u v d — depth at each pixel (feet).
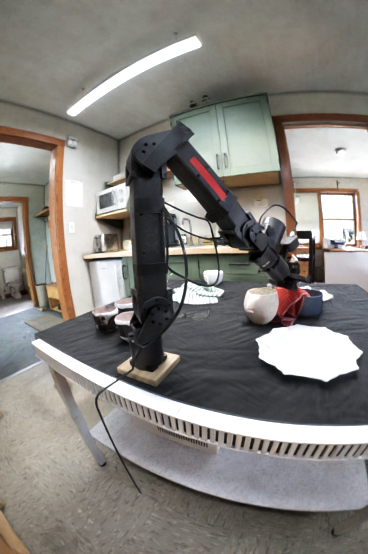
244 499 1.131
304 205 13.032
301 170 11.063
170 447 1.910
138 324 1.237
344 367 0.877
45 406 3.131
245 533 0.995
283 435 0.604
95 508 1.310
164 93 4.442
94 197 6.435
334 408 0.649
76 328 1.819
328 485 0.987
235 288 3.069
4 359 4.600
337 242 10.169
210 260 4.275
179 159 1.018
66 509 1.171
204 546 0.892
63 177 5.192
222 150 4.303
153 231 1.013
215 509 1.401
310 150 7.885
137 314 1.080
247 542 0.868
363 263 5.717
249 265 3.913
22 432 2.283
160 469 1.587
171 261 4.720
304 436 0.568
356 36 1.172
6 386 3.429
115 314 1.712
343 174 10.382
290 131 6.408
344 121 3.569
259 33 2.040
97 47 2.264
